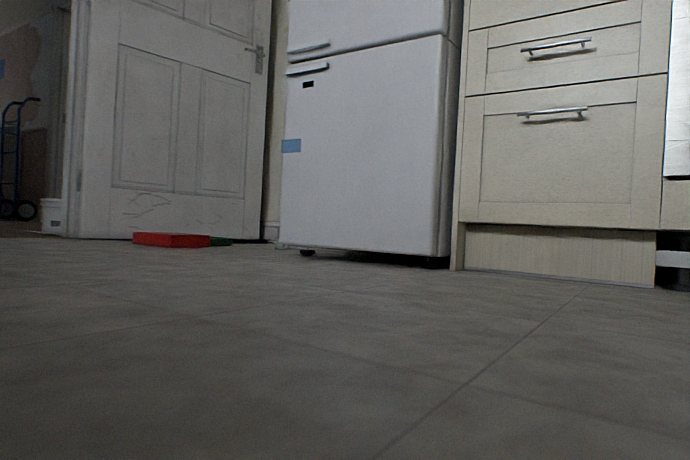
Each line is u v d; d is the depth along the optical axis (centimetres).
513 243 132.8
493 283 106.8
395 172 135.2
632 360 44.3
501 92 129.6
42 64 424.2
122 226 197.6
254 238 245.4
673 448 25.7
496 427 27.2
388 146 136.7
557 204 120.1
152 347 39.8
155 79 205.2
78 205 191.8
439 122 129.2
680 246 113.5
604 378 38.0
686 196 104.8
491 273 133.8
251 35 239.8
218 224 230.0
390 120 136.5
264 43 244.8
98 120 189.2
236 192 236.9
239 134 236.6
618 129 113.4
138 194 201.8
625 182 112.2
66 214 193.1
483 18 132.7
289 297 70.7
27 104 440.3
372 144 139.9
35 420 24.9
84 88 191.5
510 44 128.4
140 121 201.3
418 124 131.2
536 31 124.3
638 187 110.1
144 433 24.0
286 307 62.2
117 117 195.0
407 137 133.2
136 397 28.7
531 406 30.9
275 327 50.0
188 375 33.3
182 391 30.1
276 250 187.7
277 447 23.3
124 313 52.9
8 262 96.1
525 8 126.1
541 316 66.0
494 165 130.4
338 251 205.3
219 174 229.5
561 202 120.2
